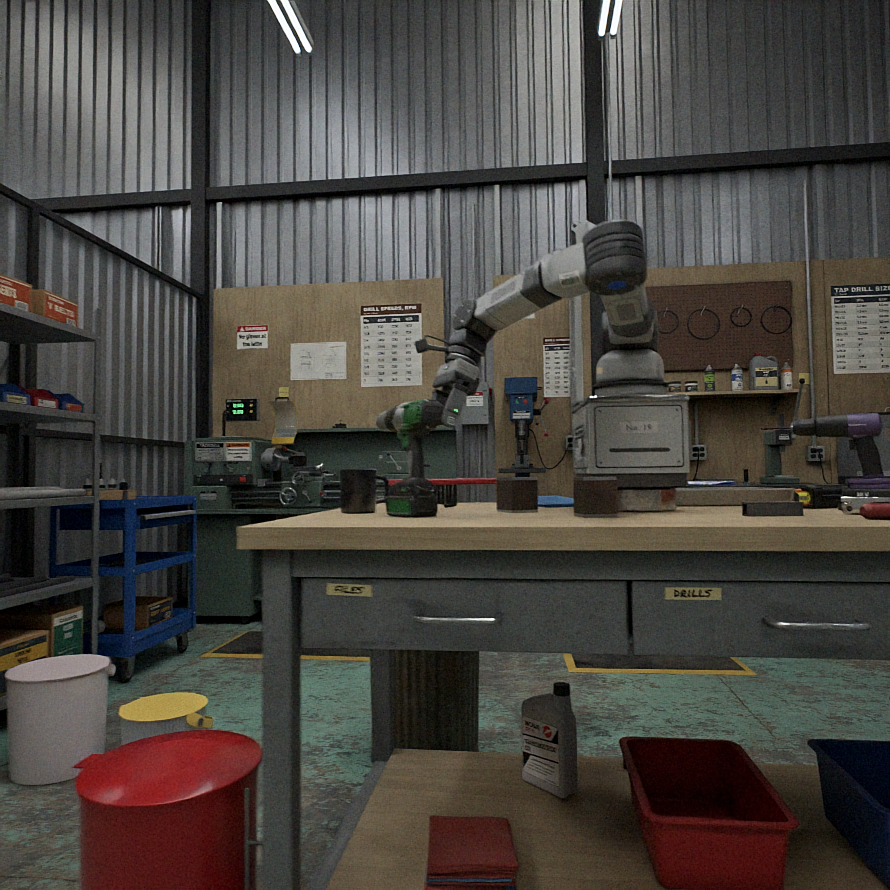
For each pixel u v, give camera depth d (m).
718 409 4.644
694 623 1.036
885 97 4.699
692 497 1.598
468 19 5.071
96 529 3.082
